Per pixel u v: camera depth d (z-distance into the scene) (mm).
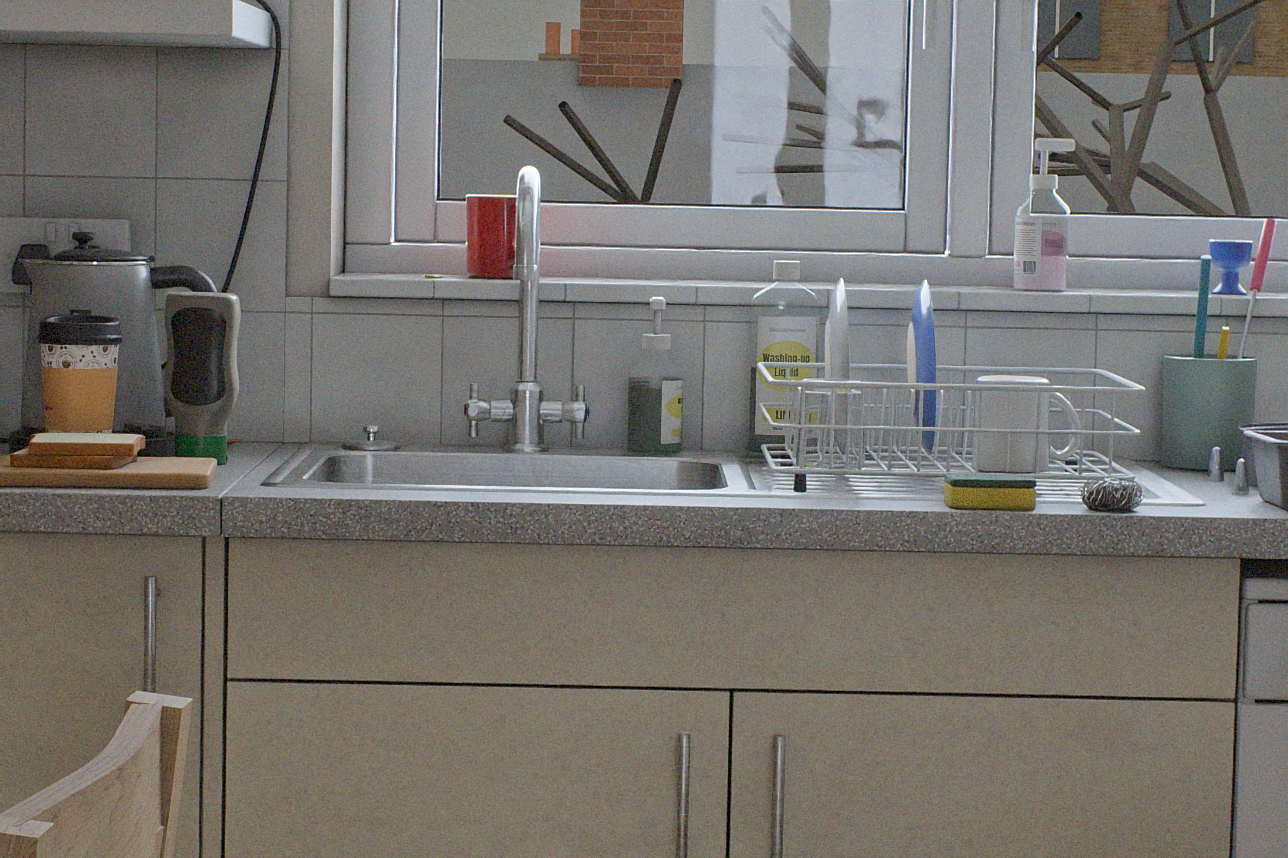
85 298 3479
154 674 3173
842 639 3216
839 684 3219
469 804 3227
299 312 3740
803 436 3322
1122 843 3234
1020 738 3225
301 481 3294
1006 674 3219
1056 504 3253
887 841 3232
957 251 3917
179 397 3452
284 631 3211
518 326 3743
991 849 3234
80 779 1688
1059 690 3221
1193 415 3644
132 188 3727
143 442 3319
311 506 3163
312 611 3210
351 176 3905
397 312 3741
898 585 3211
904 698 3221
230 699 3217
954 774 3227
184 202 3729
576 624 3213
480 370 3747
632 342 3745
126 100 3719
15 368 3743
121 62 3716
